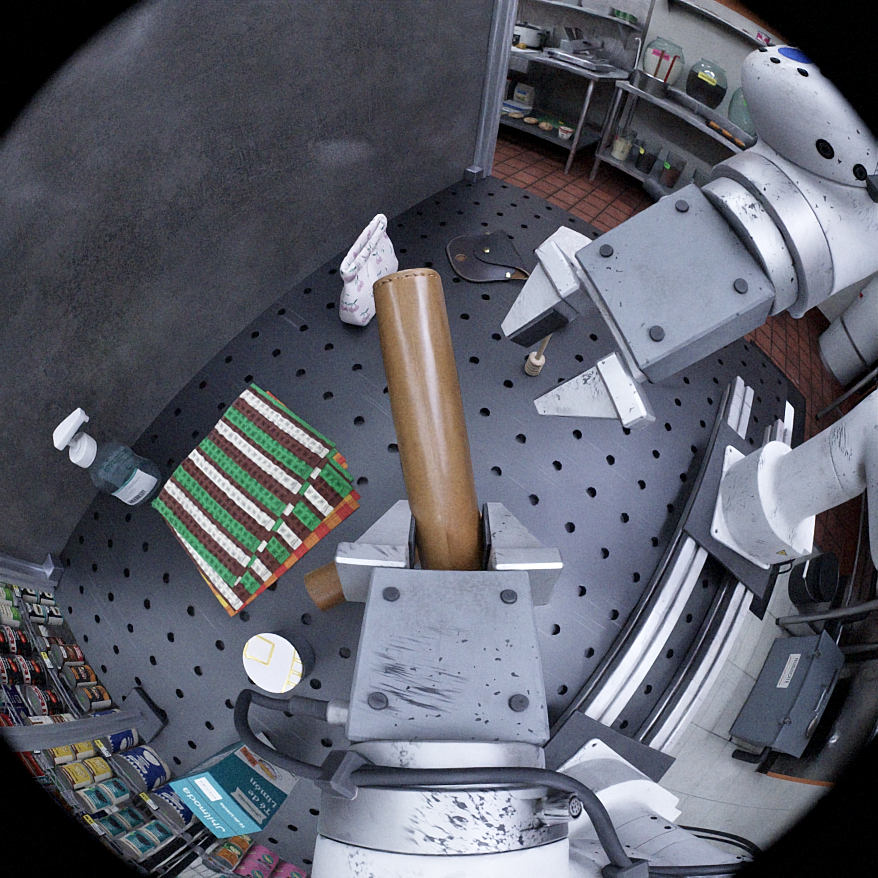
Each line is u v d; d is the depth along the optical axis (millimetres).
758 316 113
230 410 412
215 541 359
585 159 2392
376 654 111
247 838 548
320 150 369
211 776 166
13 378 187
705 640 329
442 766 71
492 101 489
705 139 1646
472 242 558
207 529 363
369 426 435
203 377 451
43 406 241
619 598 368
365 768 70
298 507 385
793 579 1118
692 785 782
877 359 1256
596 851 56
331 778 64
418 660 110
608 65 1473
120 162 177
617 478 424
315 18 190
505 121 2104
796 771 463
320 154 375
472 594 134
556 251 161
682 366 151
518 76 2166
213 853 384
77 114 93
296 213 421
